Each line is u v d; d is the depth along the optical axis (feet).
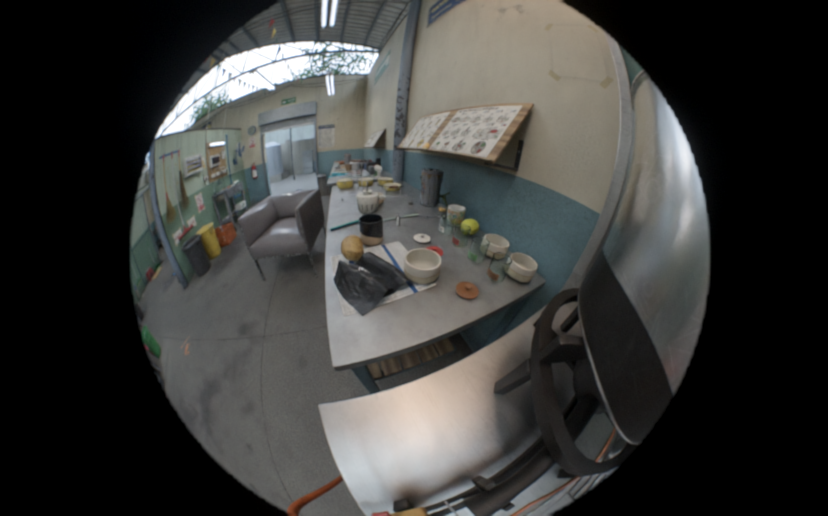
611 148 0.733
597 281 0.390
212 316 2.673
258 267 4.192
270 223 4.499
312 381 2.528
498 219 2.404
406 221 2.703
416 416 0.591
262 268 4.954
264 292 4.111
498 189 2.272
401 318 1.260
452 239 2.205
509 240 2.287
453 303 1.423
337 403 0.586
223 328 2.601
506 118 1.536
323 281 4.943
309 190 5.252
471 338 3.529
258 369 2.263
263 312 3.541
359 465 0.338
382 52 5.299
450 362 3.315
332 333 1.072
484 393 0.689
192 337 1.670
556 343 0.409
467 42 1.500
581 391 0.402
